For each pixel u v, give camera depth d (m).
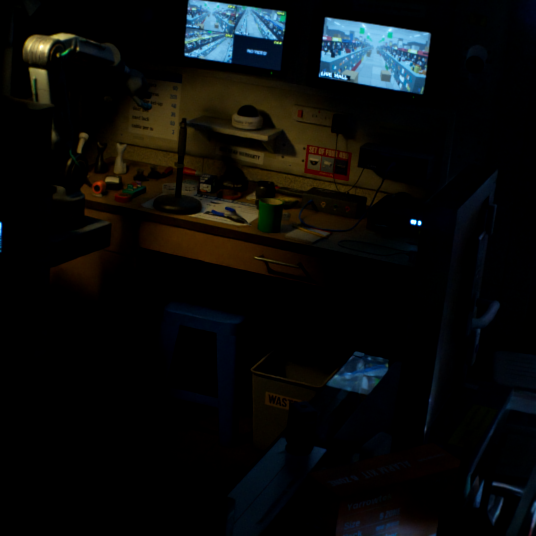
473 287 2.290
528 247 4.189
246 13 4.242
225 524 1.779
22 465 3.648
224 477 4.015
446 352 2.270
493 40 4.022
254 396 4.156
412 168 4.154
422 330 2.119
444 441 2.224
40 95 3.520
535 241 4.174
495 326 4.310
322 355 4.534
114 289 4.138
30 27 4.673
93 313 4.195
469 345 2.434
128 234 4.062
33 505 3.709
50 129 3.440
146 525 3.672
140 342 4.237
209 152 4.516
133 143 4.622
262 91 4.375
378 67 4.122
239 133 4.286
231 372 4.157
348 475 1.747
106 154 4.699
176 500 3.838
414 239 4.003
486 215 2.318
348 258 3.792
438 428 2.275
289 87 4.317
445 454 1.837
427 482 1.775
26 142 3.408
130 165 4.561
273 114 4.384
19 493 3.768
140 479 3.943
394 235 4.023
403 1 4.098
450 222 2.048
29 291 3.530
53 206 3.678
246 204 4.200
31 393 3.638
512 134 4.104
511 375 3.903
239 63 4.303
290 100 4.346
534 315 4.536
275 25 4.215
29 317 3.557
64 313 4.240
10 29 3.534
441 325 2.107
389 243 3.933
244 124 4.290
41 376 3.660
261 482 2.028
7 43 3.545
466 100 4.113
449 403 2.387
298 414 2.107
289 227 3.994
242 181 4.348
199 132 4.407
